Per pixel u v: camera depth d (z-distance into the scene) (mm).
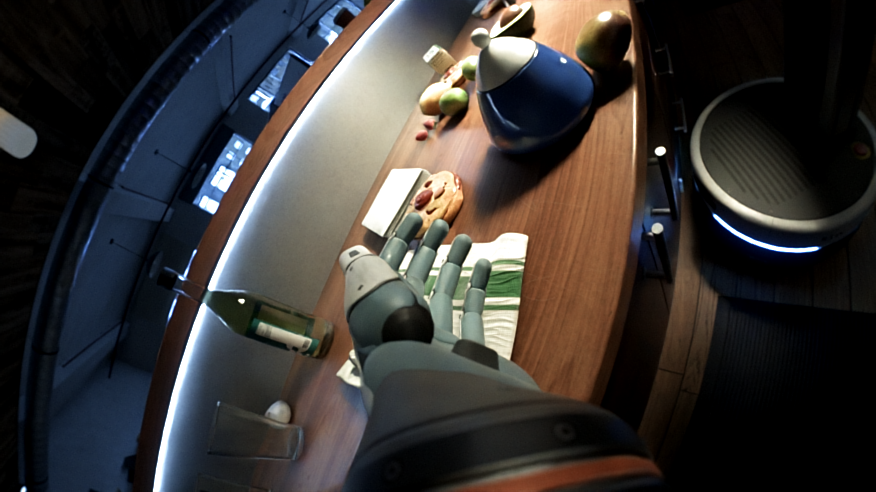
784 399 312
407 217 184
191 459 407
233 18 2213
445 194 333
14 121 325
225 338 479
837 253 296
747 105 441
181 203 4851
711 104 533
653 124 393
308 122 566
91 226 1612
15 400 652
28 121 533
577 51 227
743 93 453
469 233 301
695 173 550
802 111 304
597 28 196
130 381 3647
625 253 163
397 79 692
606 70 223
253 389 509
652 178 359
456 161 397
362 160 650
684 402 516
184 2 1223
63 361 1983
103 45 795
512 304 205
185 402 418
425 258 187
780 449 267
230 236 475
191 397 427
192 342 438
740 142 447
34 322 1344
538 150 259
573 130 238
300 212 571
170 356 394
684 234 703
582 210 204
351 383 298
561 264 199
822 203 259
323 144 591
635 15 261
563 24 343
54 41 472
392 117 690
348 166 630
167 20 1197
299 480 330
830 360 249
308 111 563
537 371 174
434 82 705
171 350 396
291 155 551
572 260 193
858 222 198
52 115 681
